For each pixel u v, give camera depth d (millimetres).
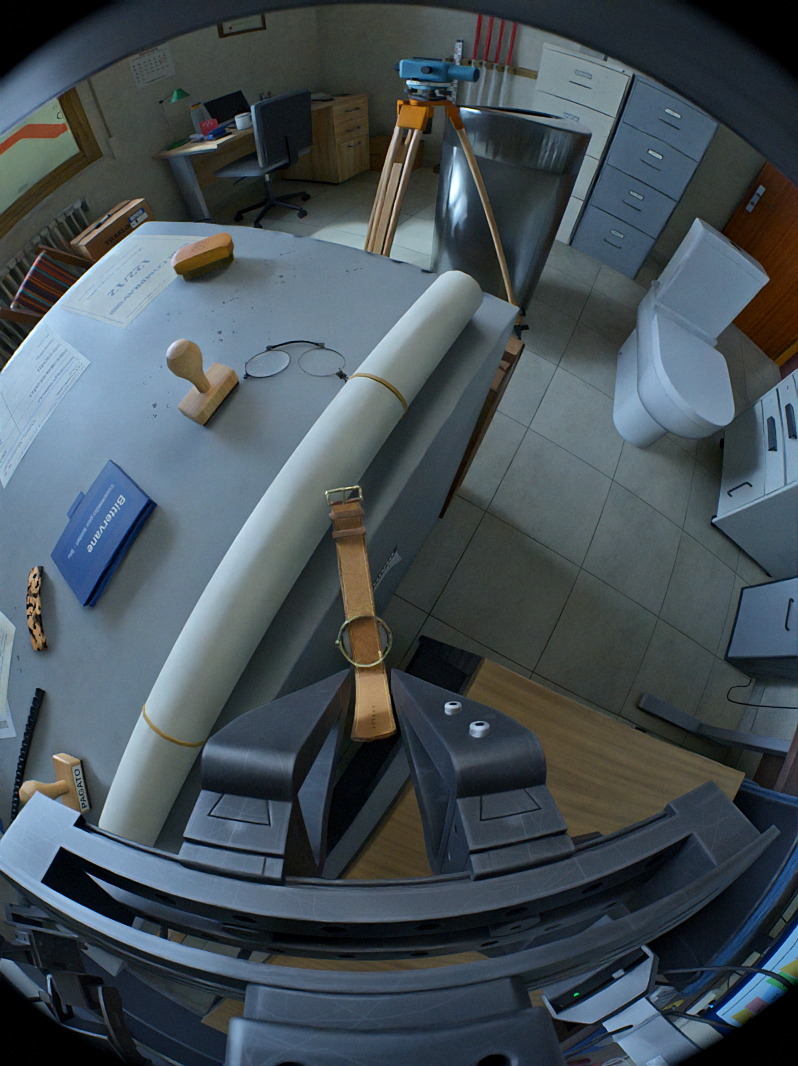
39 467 290
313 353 325
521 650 1092
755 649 909
